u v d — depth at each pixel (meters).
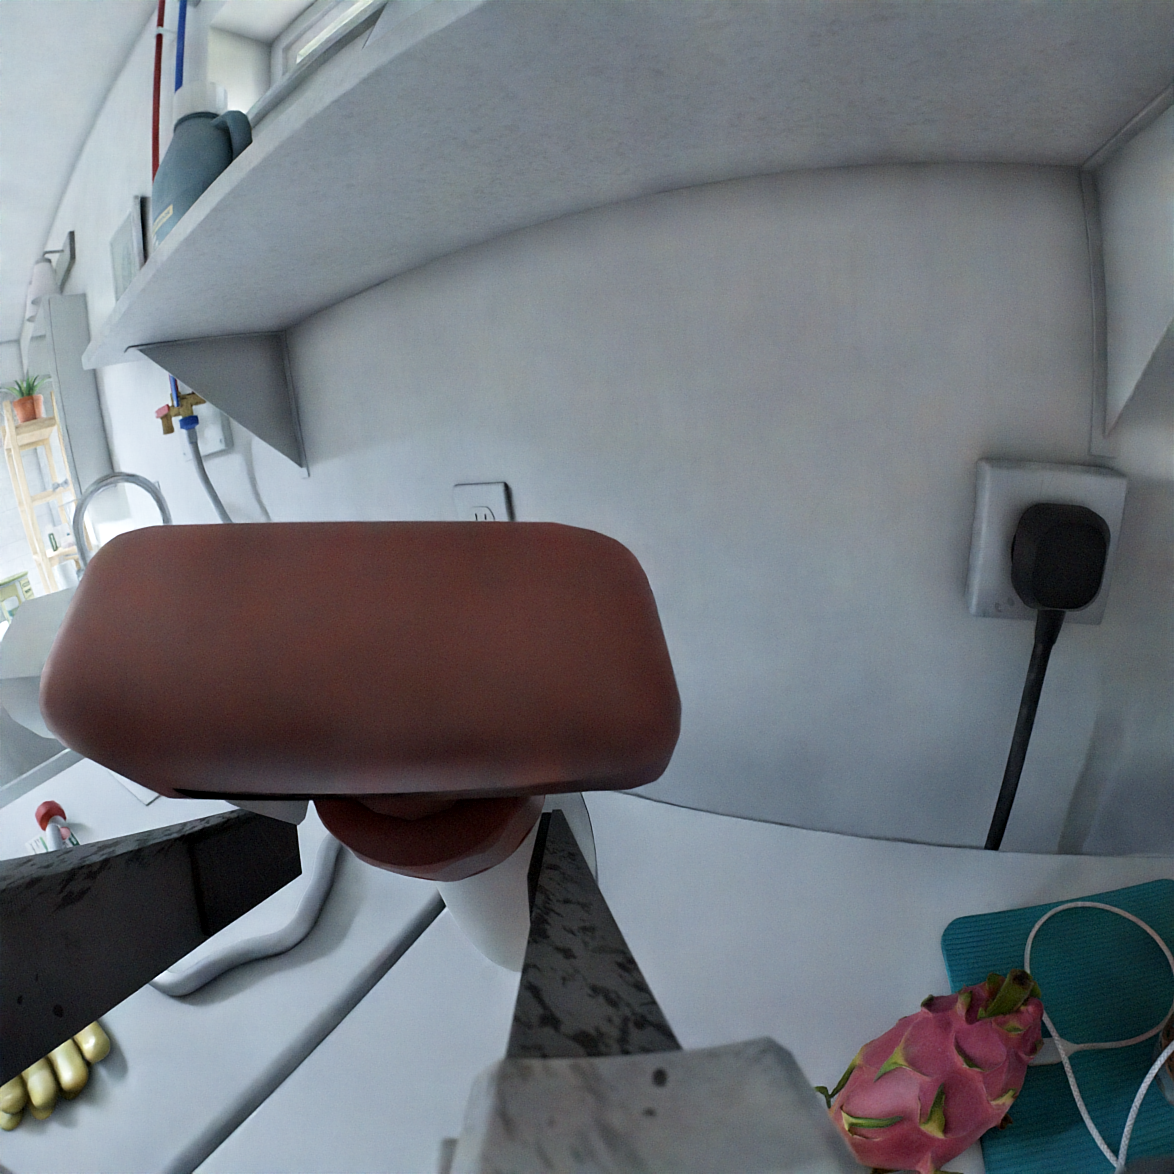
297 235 0.312
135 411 0.984
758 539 0.427
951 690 0.383
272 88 0.449
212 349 0.528
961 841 0.418
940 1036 0.135
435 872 0.060
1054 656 0.327
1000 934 0.221
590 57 0.166
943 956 0.225
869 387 0.341
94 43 0.515
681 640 0.496
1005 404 0.294
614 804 0.421
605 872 0.352
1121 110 0.123
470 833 0.062
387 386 0.556
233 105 0.585
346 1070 0.203
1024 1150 0.103
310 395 0.626
